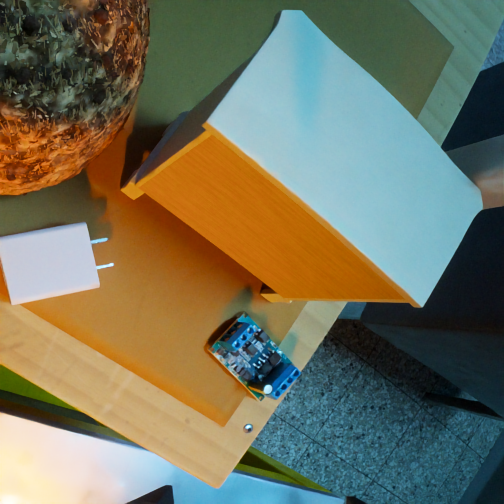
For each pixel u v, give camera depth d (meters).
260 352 0.213
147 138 0.198
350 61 0.122
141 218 0.201
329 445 1.164
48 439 0.337
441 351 0.706
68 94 0.120
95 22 0.110
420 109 0.222
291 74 0.119
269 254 0.168
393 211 0.128
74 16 0.108
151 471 0.354
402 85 0.219
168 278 0.205
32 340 0.198
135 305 0.204
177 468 0.357
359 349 1.153
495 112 0.696
